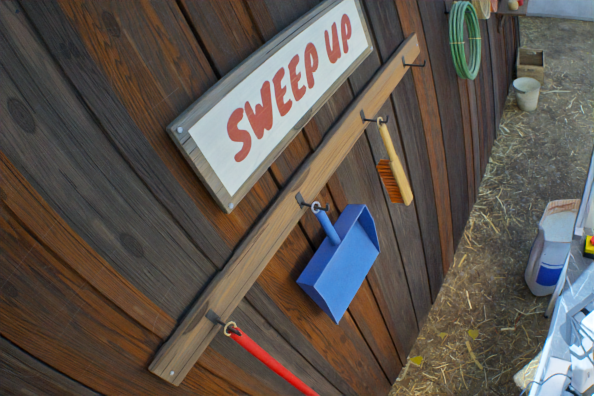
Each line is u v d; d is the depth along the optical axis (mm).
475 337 1844
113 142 480
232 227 704
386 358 1603
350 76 932
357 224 968
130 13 453
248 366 817
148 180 532
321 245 876
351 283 956
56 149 415
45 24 352
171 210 576
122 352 542
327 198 947
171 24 512
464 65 1418
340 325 1146
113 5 428
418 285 1741
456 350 1840
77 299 469
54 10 356
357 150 1026
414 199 1464
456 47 1374
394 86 1060
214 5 565
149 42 491
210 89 570
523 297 1881
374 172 1131
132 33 465
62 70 394
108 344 519
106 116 456
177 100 555
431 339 1947
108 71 451
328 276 896
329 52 785
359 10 849
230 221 698
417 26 1222
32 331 410
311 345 1008
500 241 2207
